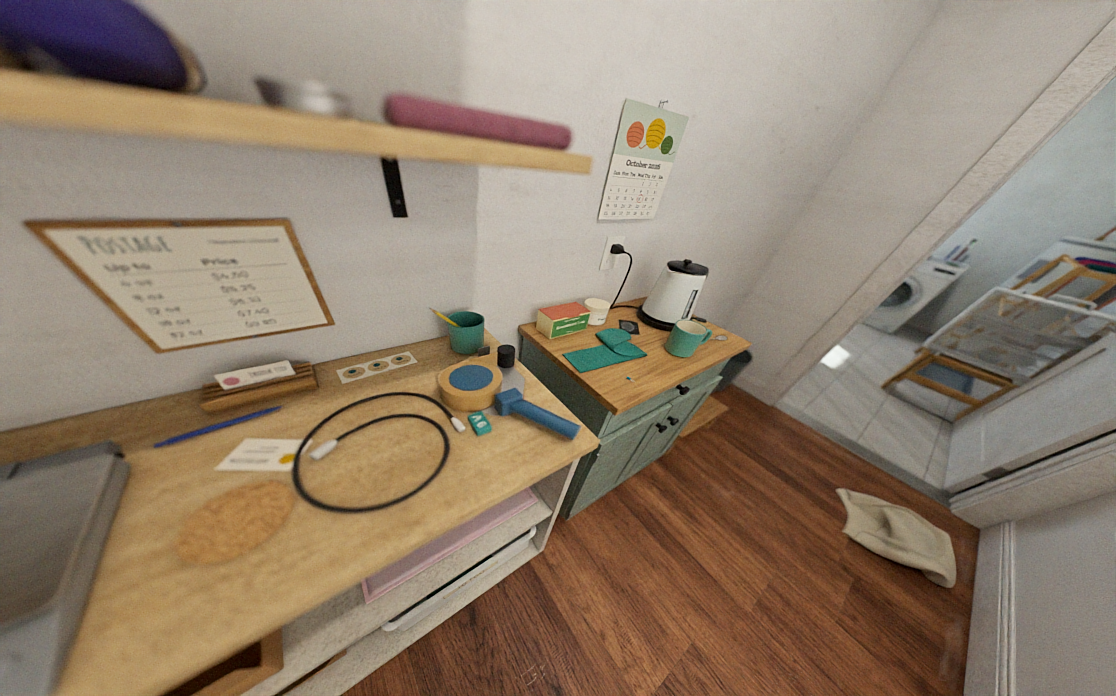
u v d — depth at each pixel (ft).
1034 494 4.065
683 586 3.477
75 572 0.956
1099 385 4.354
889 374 8.209
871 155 4.256
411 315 2.178
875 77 3.654
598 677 2.790
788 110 3.118
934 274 9.330
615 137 2.197
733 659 3.009
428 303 2.194
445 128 0.848
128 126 0.561
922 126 3.849
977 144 3.591
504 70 1.587
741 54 2.358
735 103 2.645
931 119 3.781
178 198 1.247
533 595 3.236
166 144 1.149
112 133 1.072
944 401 7.431
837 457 5.441
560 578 3.395
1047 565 3.487
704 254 4.036
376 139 0.765
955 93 3.595
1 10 0.462
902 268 4.331
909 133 3.944
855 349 9.239
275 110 0.753
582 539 3.762
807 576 3.730
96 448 1.293
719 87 2.439
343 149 0.743
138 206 1.203
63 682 0.829
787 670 2.991
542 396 2.004
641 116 2.179
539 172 2.042
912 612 3.547
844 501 4.685
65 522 1.025
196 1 1.007
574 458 1.692
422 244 1.909
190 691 1.548
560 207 2.310
